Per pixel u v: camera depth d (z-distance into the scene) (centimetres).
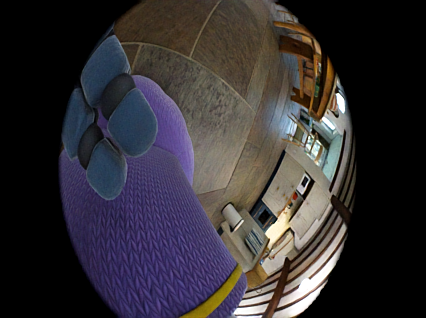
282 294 74.1
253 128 72.2
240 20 18.4
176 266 5.7
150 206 8.7
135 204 7.5
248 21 18.9
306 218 153.5
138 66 17.1
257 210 278.0
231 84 41.3
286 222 230.3
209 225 12.9
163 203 10.3
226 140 60.2
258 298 145.2
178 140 22.7
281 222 246.5
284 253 193.5
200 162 56.4
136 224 6.2
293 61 59.2
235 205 145.5
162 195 11.1
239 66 37.2
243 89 46.9
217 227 151.9
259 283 81.9
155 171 13.6
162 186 12.3
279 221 253.5
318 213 107.9
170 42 18.0
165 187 12.6
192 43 22.0
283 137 161.8
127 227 5.3
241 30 23.3
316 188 124.4
